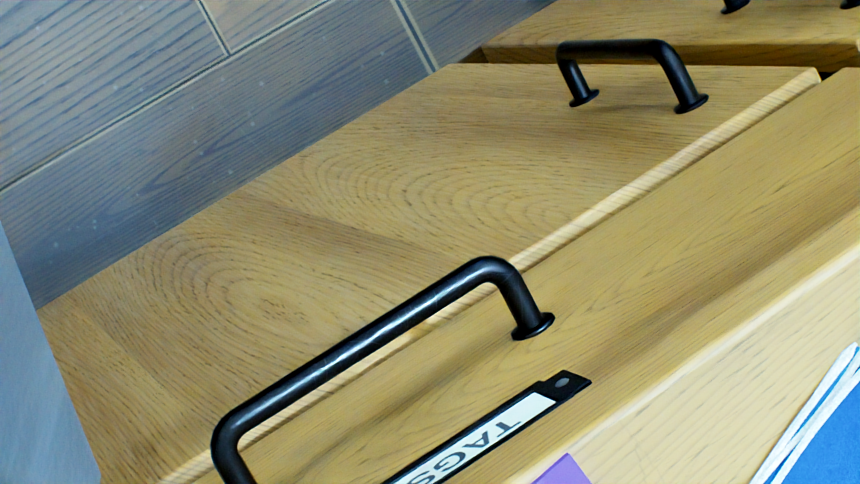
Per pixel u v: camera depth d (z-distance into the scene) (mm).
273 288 871
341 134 1158
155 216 1247
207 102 1252
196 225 1117
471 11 1313
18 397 67
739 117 752
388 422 617
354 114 1290
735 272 585
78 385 885
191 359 824
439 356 655
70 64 1216
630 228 683
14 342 66
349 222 920
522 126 928
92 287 1101
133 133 1236
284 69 1268
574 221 730
